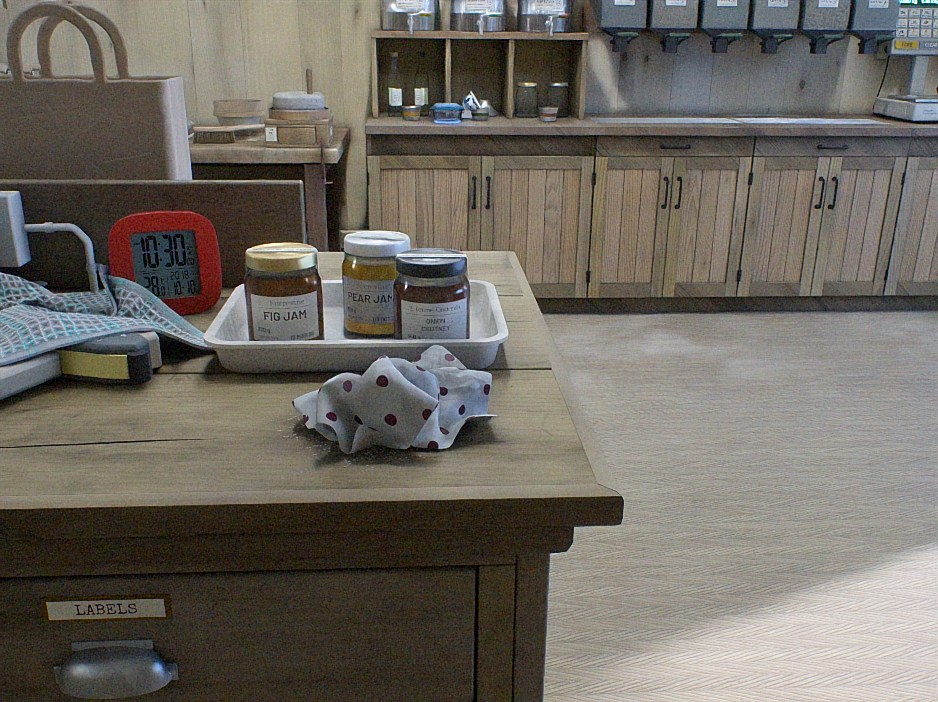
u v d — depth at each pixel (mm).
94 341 798
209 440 699
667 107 4256
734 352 3594
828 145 3801
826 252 3966
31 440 696
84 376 802
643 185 3819
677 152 3771
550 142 3746
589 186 3798
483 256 1263
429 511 620
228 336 873
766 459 2705
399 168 3724
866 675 1806
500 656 704
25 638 670
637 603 2022
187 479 639
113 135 1097
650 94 4230
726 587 2084
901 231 3954
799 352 3602
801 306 4126
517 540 652
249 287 850
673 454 2729
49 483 631
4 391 747
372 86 3844
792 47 4196
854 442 2823
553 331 3816
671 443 2801
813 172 3845
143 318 945
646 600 2033
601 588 2074
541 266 3915
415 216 3804
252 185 1057
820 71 4243
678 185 3821
